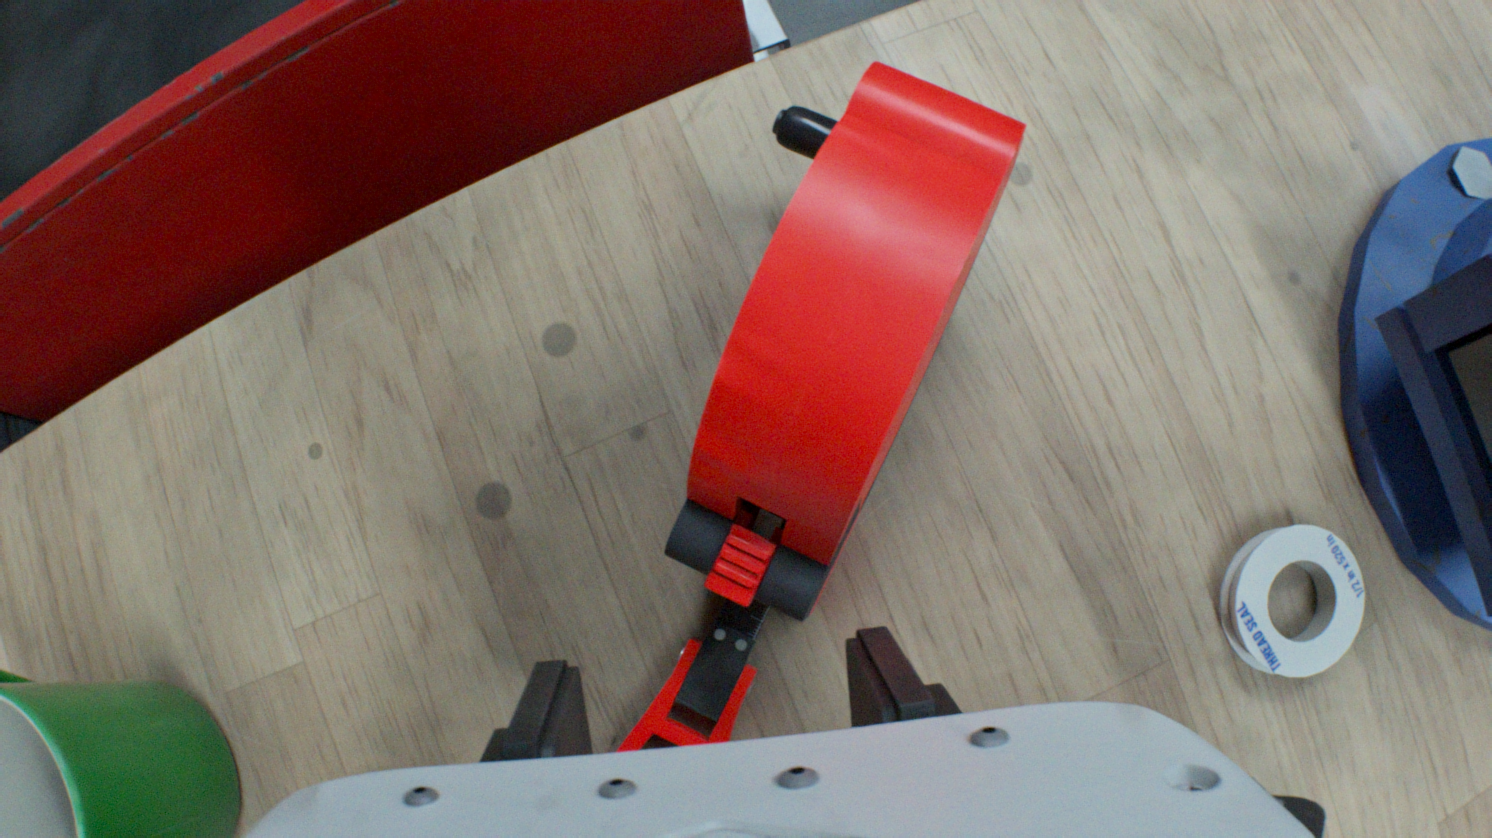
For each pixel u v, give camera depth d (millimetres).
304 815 88
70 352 421
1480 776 285
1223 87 328
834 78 339
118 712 272
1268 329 315
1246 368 314
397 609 325
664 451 325
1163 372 316
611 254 336
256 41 307
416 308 340
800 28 1310
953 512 315
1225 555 306
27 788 279
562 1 360
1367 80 324
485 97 401
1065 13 336
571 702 158
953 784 86
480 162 450
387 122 385
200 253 406
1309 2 330
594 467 327
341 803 90
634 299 333
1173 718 300
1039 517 313
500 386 333
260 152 361
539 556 324
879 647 162
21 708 233
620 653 317
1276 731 296
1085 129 330
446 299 339
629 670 317
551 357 333
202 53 318
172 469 340
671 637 317
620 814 85
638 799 88
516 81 399
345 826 85
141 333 442
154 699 299
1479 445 243
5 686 239
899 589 313
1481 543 247
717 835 80
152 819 261
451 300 339
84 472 343
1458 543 281
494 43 367
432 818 86
